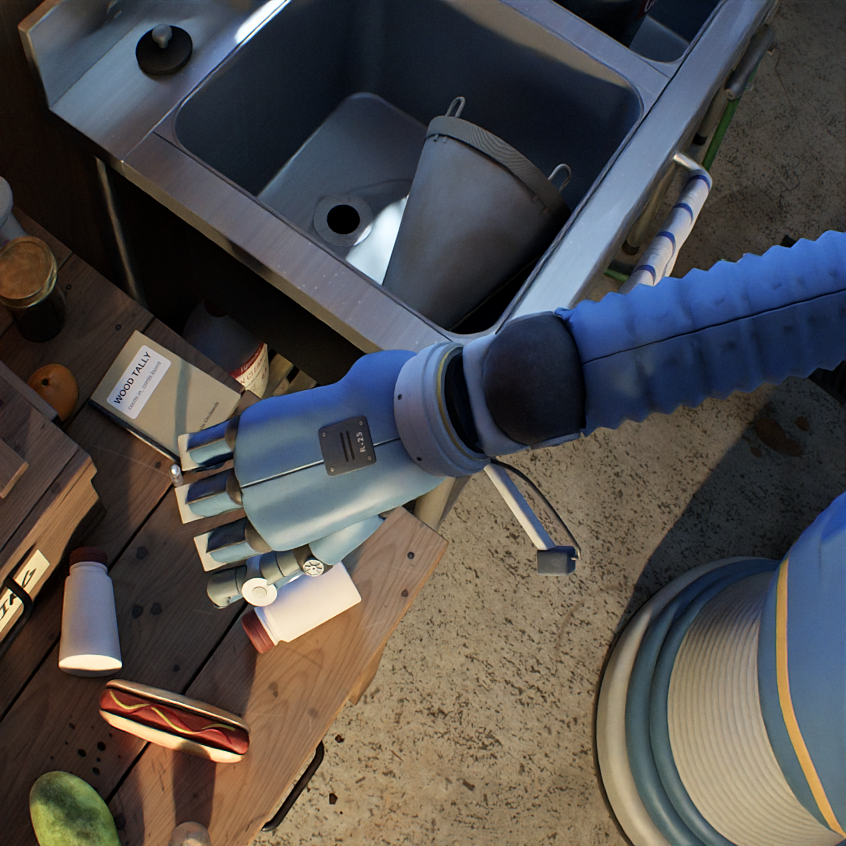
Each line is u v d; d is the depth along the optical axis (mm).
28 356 1012
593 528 1895
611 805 1652
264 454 728
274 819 949
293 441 723
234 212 1013
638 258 2142
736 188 2257
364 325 981
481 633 1794
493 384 641
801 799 1229
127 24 1083
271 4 1131
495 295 1361
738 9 1231
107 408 993
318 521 723
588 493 1921
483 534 1865
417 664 1759
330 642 941
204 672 914
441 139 1235
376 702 1724
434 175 1231
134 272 1354
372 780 1671
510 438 670
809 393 2069
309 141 1424
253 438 730
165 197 1022
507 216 1211
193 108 1084
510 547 1862
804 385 2075
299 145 1413
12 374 877
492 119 1354
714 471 1971
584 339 620
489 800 1680
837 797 1159
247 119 1220
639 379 609
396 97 1445
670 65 1170
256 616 903
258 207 1019
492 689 1757
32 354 1013
